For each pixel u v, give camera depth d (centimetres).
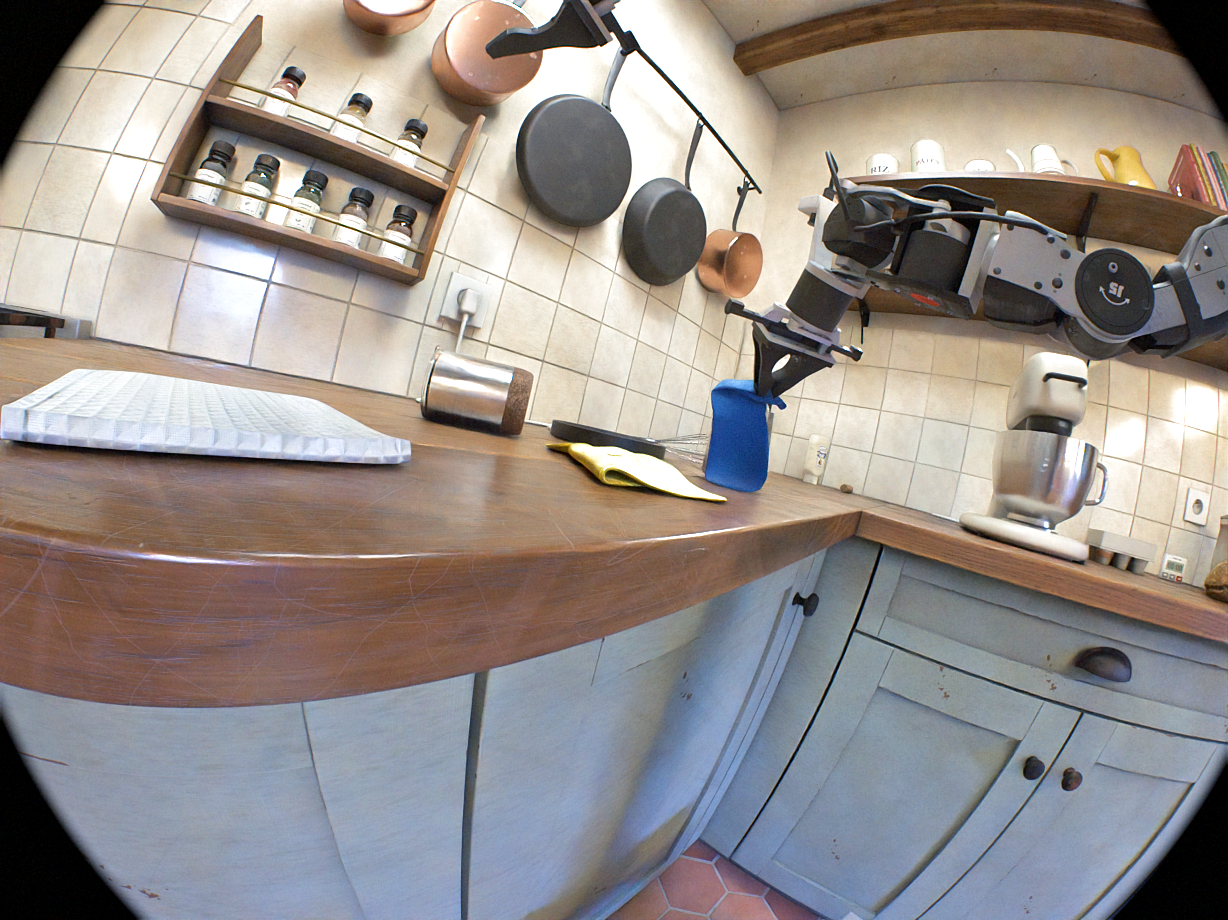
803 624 56.7
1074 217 53.8
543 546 10.6
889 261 28.6
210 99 21.7
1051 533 39.6
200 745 6.0
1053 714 27.1
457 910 14.9
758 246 104.2
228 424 9.2
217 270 34.5
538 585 10.4
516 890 19.1
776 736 55.2
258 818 7.5
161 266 28.1
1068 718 25.2
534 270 72.2
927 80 84.0
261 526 6.3
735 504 28.1
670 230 84.8
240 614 5.0
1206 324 6.5
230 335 38.2
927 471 88.7
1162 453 41.8
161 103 18.6
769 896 48.8
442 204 50.2
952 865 27.7
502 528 11.2
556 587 11.0
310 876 8.6
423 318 59.2
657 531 15.3
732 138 110.8
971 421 81.5
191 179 24.5
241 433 9.0
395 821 11.6
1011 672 33.6
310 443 11.2
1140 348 12.5
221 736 6.7
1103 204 43.3
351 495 10.0
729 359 130.4
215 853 5.4
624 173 71.9
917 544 44.1
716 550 17.9
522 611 10.2
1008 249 16.9
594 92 71.0
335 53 35.0
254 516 6.5
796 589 47.4
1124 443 50.6
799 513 31.1
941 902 25.1
